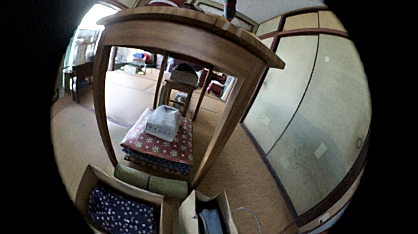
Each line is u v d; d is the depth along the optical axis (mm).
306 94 656
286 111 919
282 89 1018
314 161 452
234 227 150
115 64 1743
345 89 209
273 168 849
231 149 982
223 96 2703
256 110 1452
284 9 633
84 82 417
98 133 416
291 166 658
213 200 295
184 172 535
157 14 106
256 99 1507
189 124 782
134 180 317
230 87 2555
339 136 271
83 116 371
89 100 541
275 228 290
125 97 980
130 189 189
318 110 514
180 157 483
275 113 1078
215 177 626
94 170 145
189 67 771
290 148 737
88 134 334
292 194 511
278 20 950
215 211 204
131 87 1289
